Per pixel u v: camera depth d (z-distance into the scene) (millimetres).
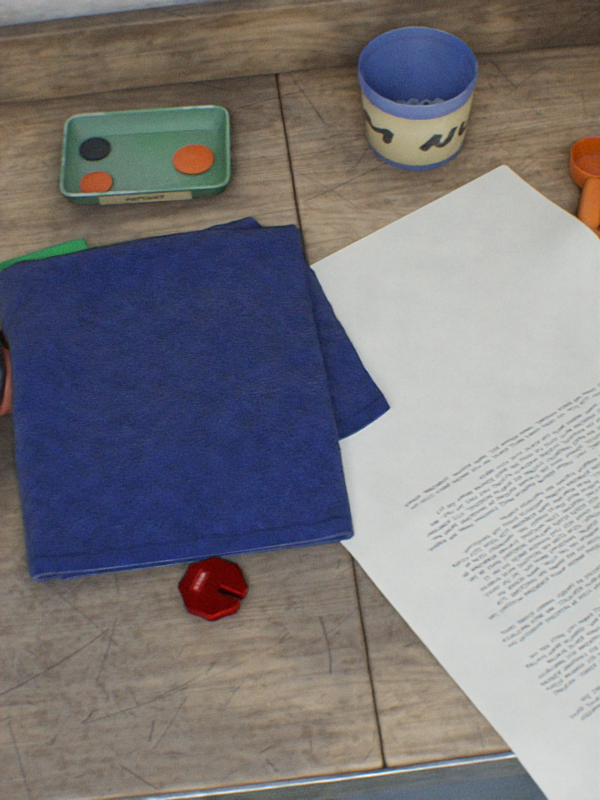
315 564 1004
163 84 1270
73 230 1181
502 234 1159
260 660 965
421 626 974
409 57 1213
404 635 972
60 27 1215
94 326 1080
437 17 1245
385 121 1167
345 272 1146
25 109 1262
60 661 969
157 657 969
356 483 1039
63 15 1226
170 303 1093
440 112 1148
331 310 1109
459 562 1000
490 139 1223
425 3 1232
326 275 1145
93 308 1088
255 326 1079
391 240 1163
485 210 1177
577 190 1188
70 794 916
